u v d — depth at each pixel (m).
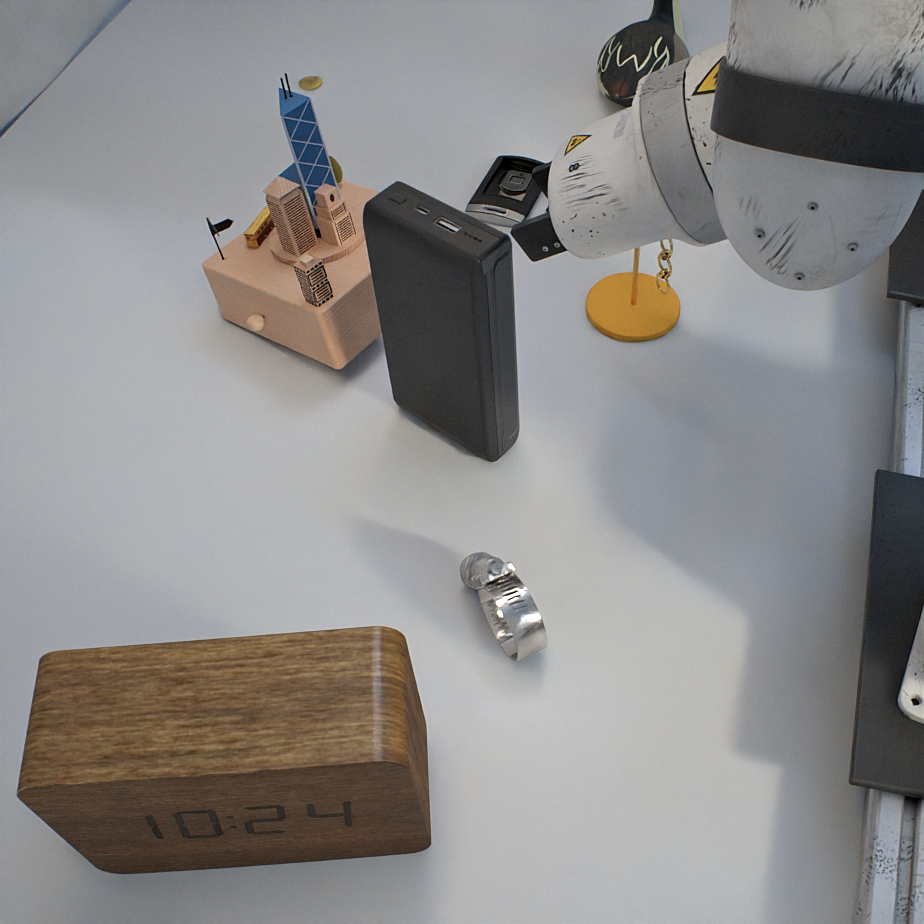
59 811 0.396
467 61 0.848
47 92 0.825
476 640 0.536
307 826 0.431
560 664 0.529
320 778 0.393
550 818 0.482
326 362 0.621
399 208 0.501
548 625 0.542
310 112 0.583
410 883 0.463
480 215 0.722
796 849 0.475
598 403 0.630
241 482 0.592
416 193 0.507
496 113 0.804
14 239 0.715
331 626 0.539
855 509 0.588
